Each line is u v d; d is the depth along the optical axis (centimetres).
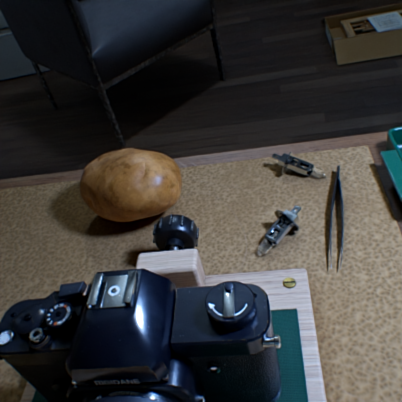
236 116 197.9
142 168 35.6
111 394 20.2
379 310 29.5
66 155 201.8
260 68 226.9
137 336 19.4
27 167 200.7
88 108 231.8
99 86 178.0
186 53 258.7
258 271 33.8
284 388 25.4
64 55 180.9
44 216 44.0
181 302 21.9
